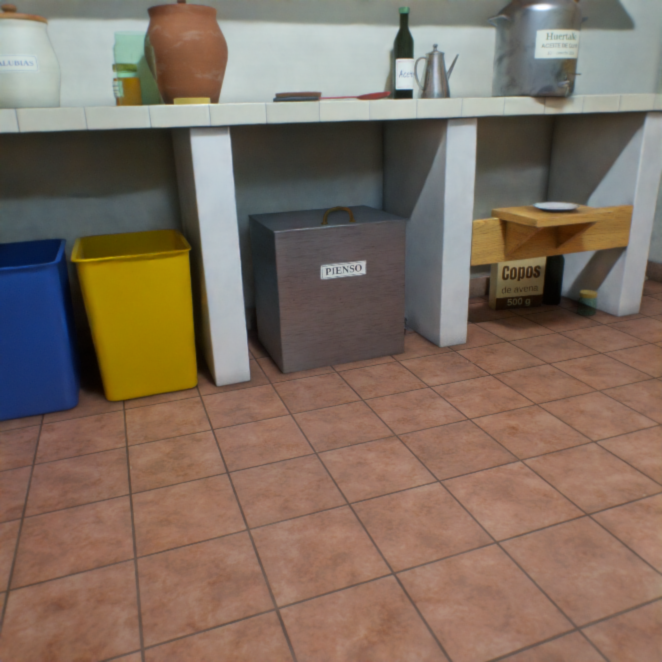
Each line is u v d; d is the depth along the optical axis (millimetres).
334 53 1928
